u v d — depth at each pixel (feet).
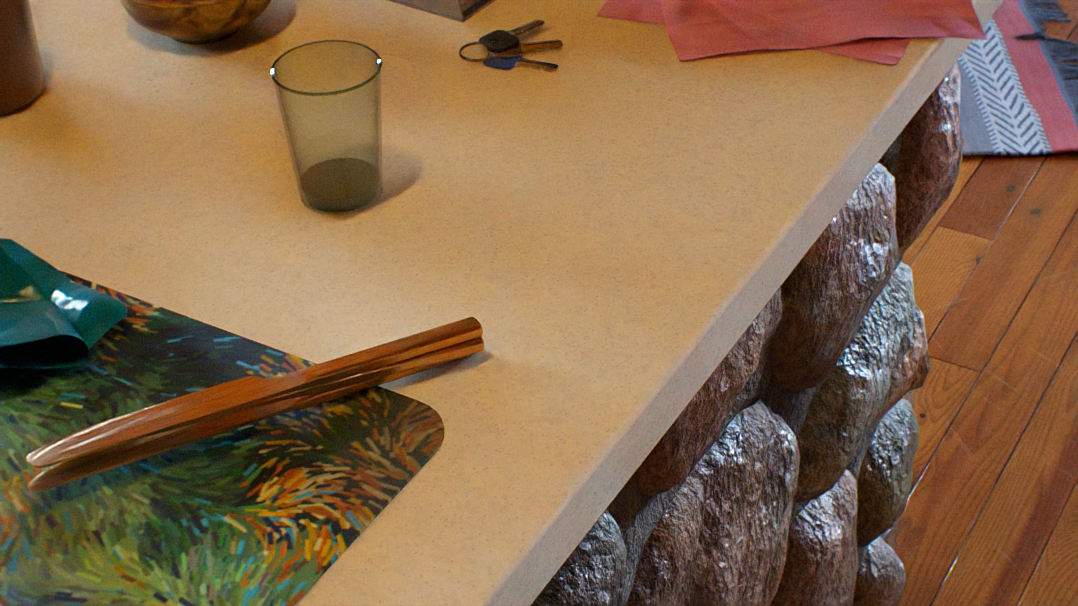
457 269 3.087
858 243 3.950
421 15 3.898
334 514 2.571
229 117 3.556
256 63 3.741
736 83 3.595
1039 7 10.122
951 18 3.784
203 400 2.685
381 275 3.081
